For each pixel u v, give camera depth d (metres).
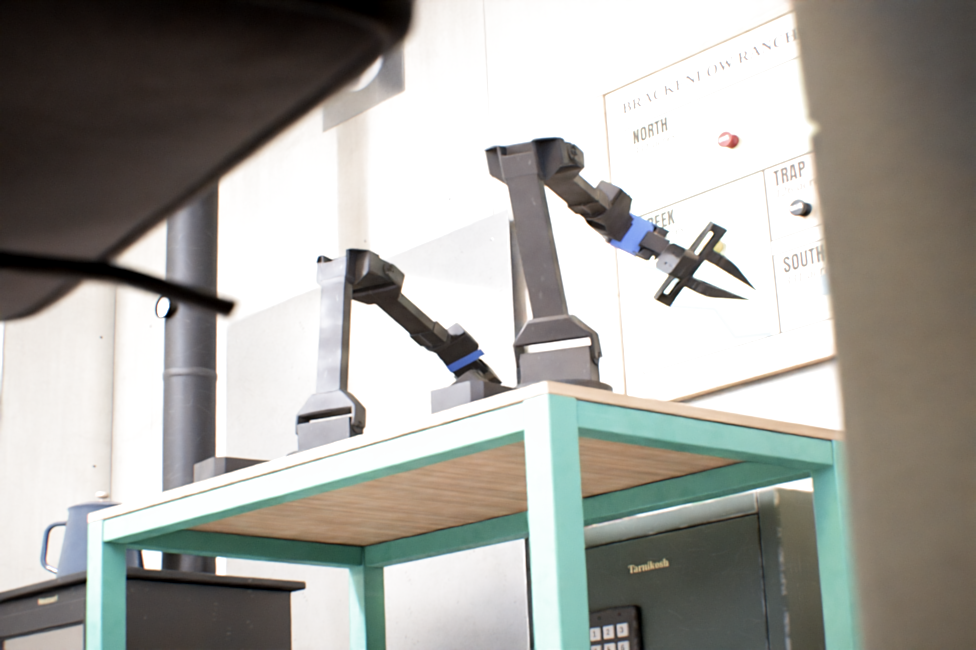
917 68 0.679
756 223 3.170
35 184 0.731
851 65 0.705
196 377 3.659
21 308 0.936
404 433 2.146
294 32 0.636
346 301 2.748
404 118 4.070
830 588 2.202
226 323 4.473
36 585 3.373
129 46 0.628
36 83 0.643
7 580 4.501
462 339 2.953
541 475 1.955
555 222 3.605
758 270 3.145
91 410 4.793
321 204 4.255
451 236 3.796
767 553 2.421
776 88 3.195
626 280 3.394
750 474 2.338
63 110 0.668
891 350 0.664
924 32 0.680
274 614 3.385
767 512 2.436
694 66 3.366
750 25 3.263
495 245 3.679
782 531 2.417
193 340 3.684
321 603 3.891
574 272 3.533
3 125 0.675
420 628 3.621
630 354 3.347
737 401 3.144
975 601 0.613
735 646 2.432
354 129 4.213
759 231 3.161
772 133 3.182
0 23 0.603
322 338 2.736
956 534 0.625
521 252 2.340
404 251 3.911
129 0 0.606
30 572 4.546
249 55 0.646
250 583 3.352
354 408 2.650
